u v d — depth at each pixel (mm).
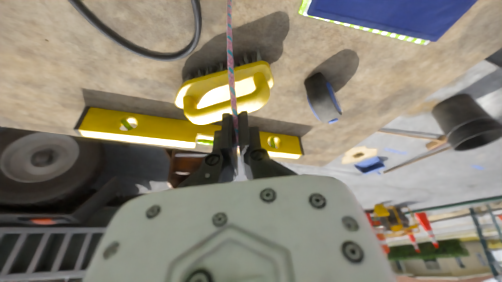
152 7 231
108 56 279
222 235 65
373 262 58
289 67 312
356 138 506
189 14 239
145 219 73
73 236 1365
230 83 137
